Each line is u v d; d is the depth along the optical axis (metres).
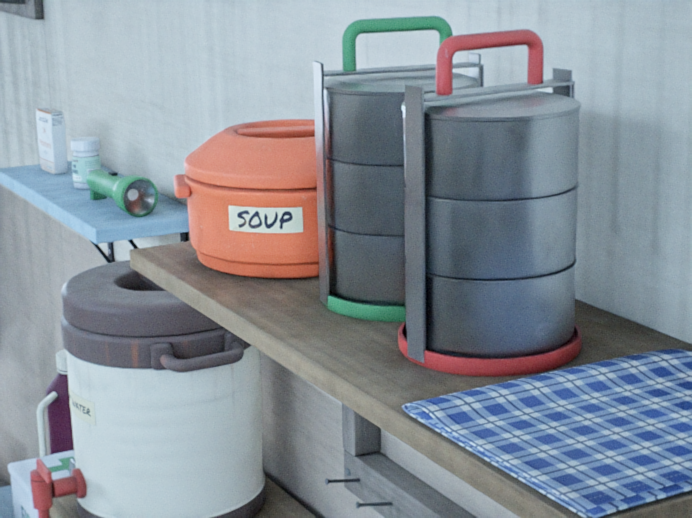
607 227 1.217
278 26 1.744
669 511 0.849
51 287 2.860
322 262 1.248
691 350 1.123
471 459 0.918
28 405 3.173
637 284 1.192
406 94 1.054
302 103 1.715
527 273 1.059
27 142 2.867
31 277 2.991
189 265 1.413
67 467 2.291
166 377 1.676
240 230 1.337
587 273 1.252
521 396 1.003
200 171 1.353
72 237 2.676
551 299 1.076
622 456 0.902
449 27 1.229
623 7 1.158
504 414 0.977
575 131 1.068
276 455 1.941
